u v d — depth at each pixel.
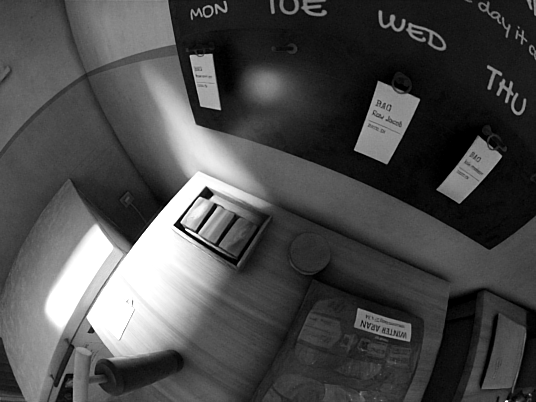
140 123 0.543
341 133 0.239
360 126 0.215
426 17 0.075
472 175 0.135
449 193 0.172
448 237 0.259
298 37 0.164
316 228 0.435
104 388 0.085
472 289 0.294
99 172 0.780
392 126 0.167
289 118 0.264
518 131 0.069
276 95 0.243
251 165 0.423
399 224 0.317
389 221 0.328
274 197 0.475
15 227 0.322
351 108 0.204
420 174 0.209
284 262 0.389
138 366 0.147
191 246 0.409
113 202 0.935
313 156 0.296
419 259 0.352
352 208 0.360
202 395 0.217
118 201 0.970
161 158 0.668
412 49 0.111
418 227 0.293
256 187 0.482
